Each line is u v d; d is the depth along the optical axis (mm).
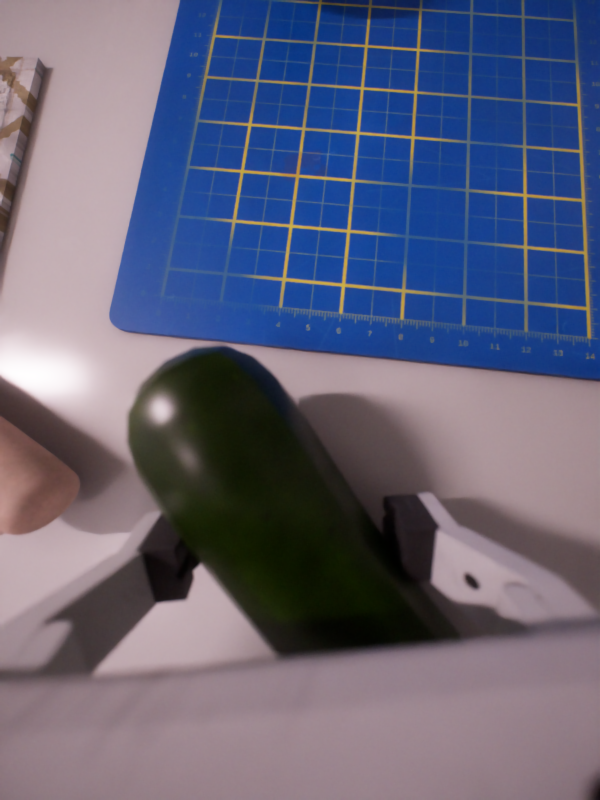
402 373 116
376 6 140
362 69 135
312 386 116
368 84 133
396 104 132
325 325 116
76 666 52
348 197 125
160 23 146
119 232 128
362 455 112
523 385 115
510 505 108
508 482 109
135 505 110
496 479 110
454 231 121
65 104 139
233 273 120
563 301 116
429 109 131
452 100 131
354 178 126
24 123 134
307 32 139
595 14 138
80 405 116
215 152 129
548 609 51
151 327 117
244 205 125
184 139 130
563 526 107
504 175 125
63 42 145
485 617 65
